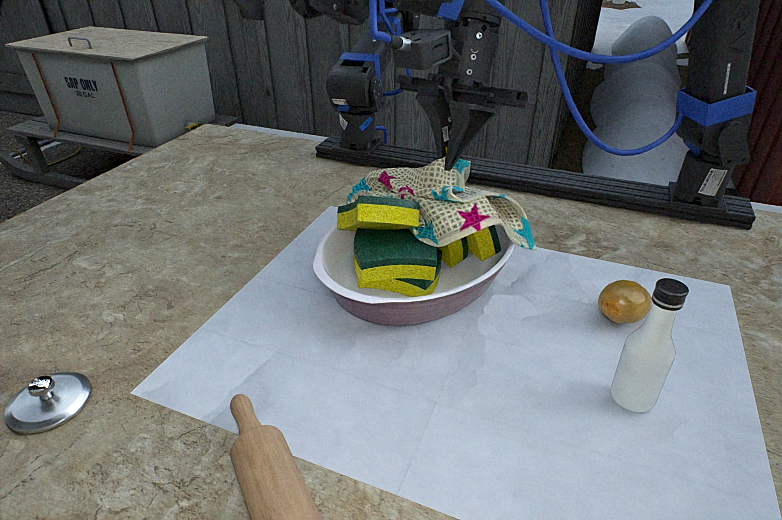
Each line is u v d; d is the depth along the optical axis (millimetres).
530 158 2488
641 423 440
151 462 411
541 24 2178
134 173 865
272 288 599
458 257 602
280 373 489
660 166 2673
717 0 566
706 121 633
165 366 497
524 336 530
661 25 5139
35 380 448
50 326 546
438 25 2325
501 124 2467
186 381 481
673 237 690
